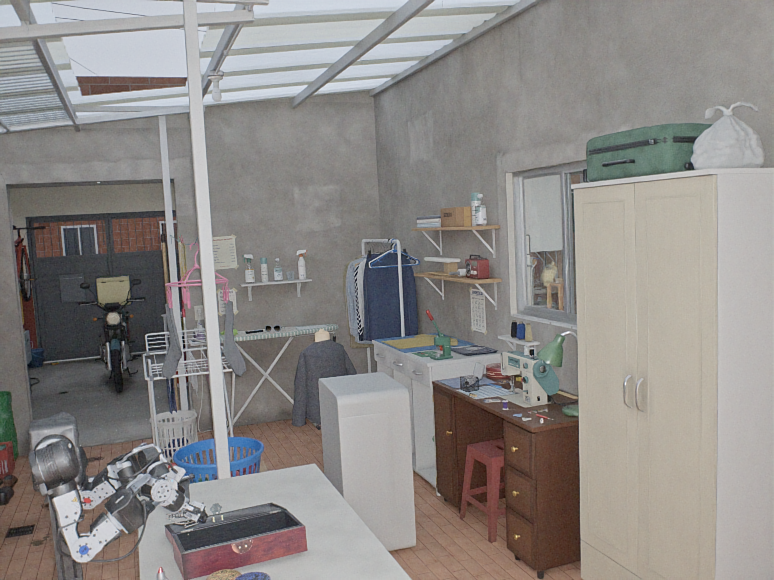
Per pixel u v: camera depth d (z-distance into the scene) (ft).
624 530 9.283
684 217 7.831
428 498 14.308
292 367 20.790
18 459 18.064
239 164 19.795
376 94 20.637
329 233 20.871
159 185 33.460
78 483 5.917
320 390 12.837
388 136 20.116
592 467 9.866
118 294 29.226
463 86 15.503
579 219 9.693
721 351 7.603
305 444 18.335
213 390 9.396
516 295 14.381
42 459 5.438
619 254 8.952
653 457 8.638
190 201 19.410
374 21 13.090
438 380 13.918
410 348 15.713
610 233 9.087
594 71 11.195
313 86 17.786
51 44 11.216
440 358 14.335
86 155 18.374
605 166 9.134
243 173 19.854
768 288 7.783
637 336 8.753
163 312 34.245
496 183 14.497
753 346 7.768
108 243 33.090
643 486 8.856
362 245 20.254
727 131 7.690
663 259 8.205
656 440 8.564
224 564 6.366
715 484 7.736
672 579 8.457
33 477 5.782
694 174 7.582
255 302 20.261
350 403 11.426
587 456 9.950
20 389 18.241
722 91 8.812
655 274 8.355
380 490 11.681
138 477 5.853
